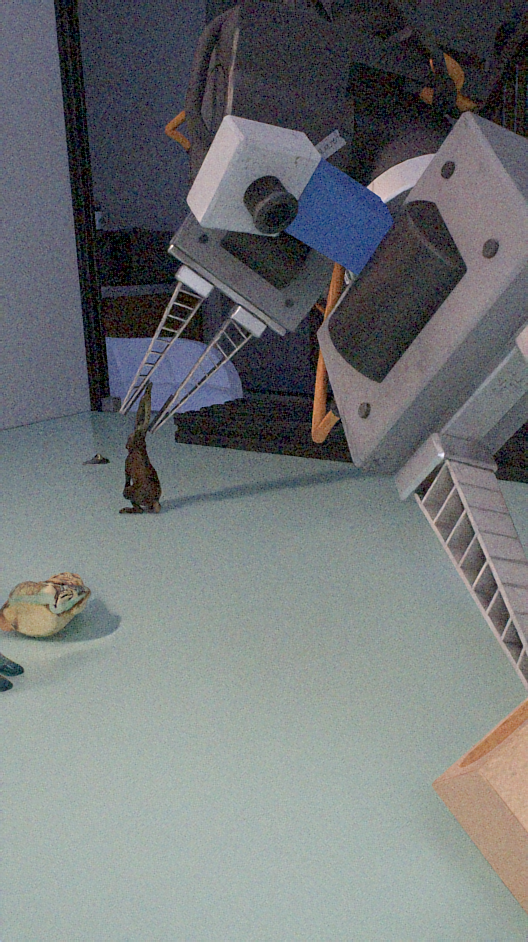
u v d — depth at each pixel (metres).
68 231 1.036
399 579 0.480
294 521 0.595
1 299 0.966
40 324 1.016
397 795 0.287
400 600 0.450
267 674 0.375
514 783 0.183
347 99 0.330
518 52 3.101
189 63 3.465
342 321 0.299
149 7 3.521
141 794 0.293
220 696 0.357
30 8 0.956
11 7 0.935
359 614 0.435
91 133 3.866
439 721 0.332
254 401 0.937
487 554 0.259
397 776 0.297
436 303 0.276
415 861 0.255
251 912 0.238
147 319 3.439
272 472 0.737
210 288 0.596
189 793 0.292
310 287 0.596
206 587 0.479
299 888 0.246
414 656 0.386
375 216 0.300
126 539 0.570
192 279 0.592
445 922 0.231
